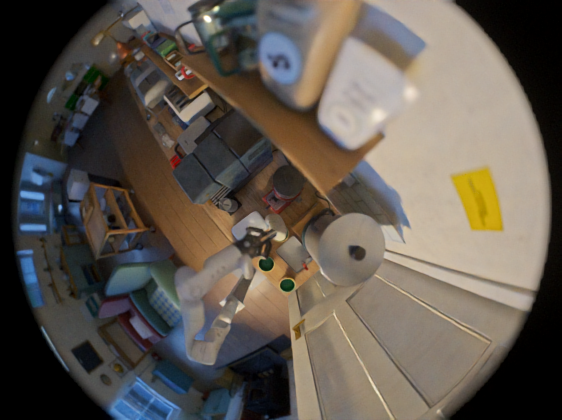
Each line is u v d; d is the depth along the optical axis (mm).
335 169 298
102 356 737
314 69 178
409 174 318
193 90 537
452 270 319
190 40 531
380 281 754
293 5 92
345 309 779
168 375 1456
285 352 1770
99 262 1884
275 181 658
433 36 58
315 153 299
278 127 301
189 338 366
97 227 1064
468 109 96
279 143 300
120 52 539
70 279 1016
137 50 947
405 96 129
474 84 59
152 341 1422
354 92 174
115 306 1138
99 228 1064
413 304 460
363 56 125
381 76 132
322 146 300
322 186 296
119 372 749
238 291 1202
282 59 187
